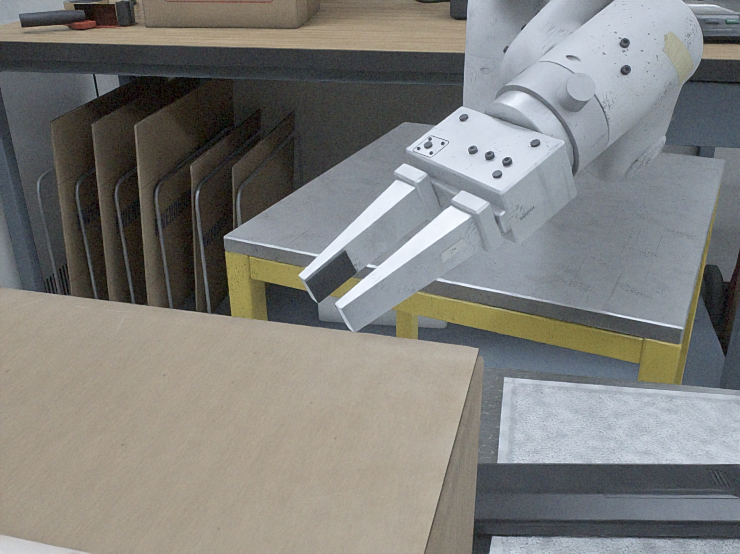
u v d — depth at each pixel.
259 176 2.054
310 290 0.489
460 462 0.165
